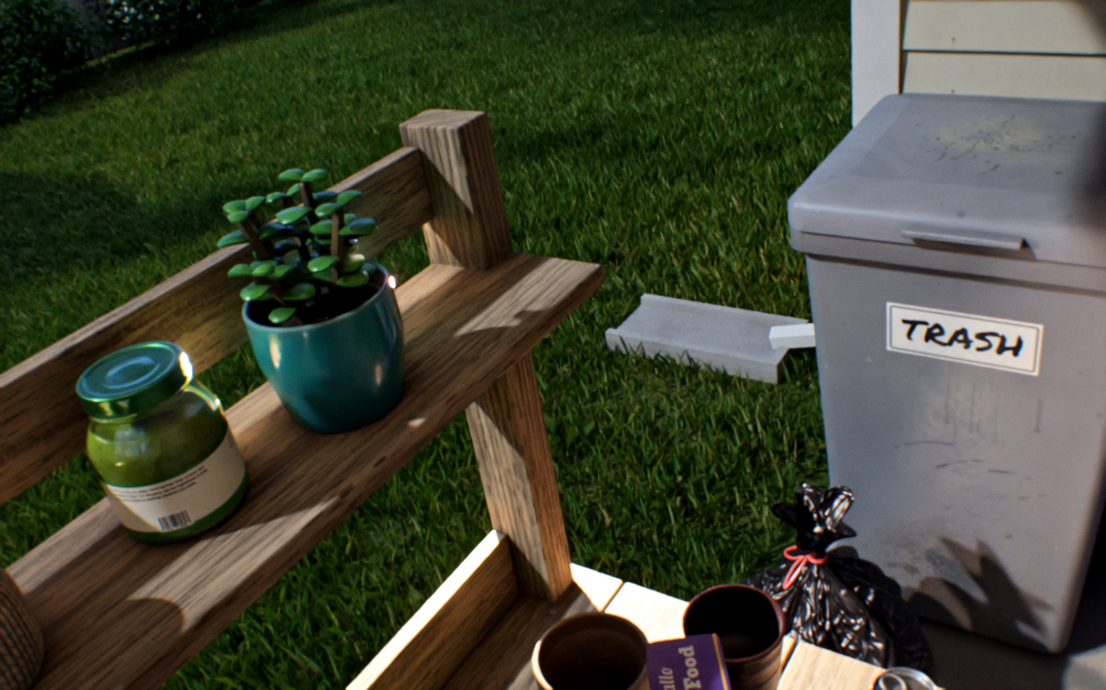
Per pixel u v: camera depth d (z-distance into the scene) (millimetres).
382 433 693
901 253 1549
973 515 1790
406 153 857
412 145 873
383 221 844
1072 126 1667
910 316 1626
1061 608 1798
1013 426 1635
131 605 573
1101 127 1644
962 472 1749
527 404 993
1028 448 1642
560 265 887
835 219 1578
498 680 1023
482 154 867
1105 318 1438
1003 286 1503
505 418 991
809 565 1643
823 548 1613
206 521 615
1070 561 1725
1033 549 1756
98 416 577
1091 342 1472
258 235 661
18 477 603
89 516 659
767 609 887
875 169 1630
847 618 1609
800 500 1671
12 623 508
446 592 1023
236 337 730
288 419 729
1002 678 1883
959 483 1767
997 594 1866
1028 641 1889
